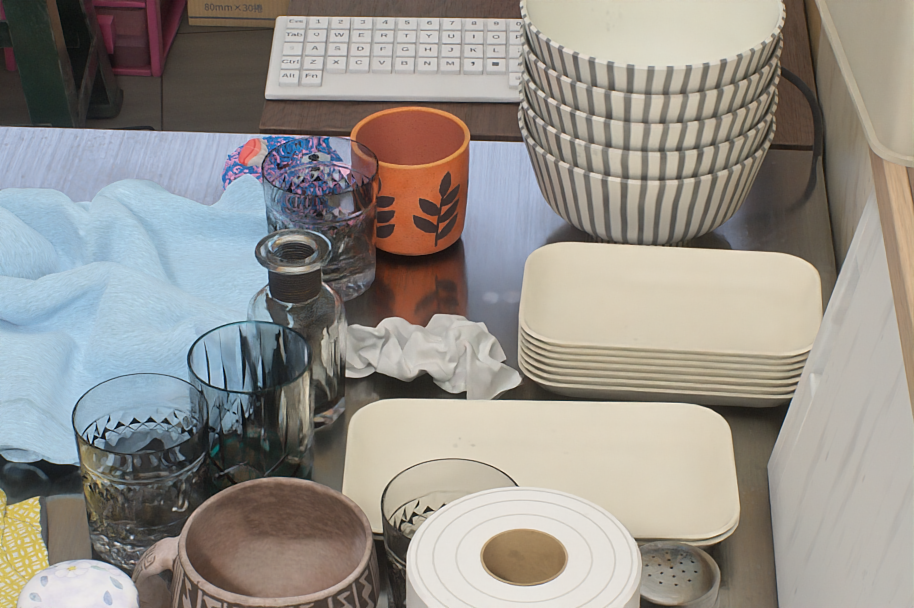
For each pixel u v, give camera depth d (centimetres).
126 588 131.2
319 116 198.3
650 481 157.4
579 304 169.0
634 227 175.5
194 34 380.7
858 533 133.2
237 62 373.2
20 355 163.1
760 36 177.3
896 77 128.6
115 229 173.5
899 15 127.9
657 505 155.4
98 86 361.1
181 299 167.1
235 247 180.8
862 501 133.8
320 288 159.6
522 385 167.6
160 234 181.0
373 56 203.8
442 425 161.5
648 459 159.3
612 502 155.6
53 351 165.1
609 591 113.6
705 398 163.8
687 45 183.0
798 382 162.9
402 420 161.6
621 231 176.1
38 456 159.6
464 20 208.9
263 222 179.8
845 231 181.7
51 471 159.6
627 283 171.2
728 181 174.1
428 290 177.3
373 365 167.2
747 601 149.0
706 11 182.1
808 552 143.4
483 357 166.9
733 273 171.2
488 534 117.0
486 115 198.5
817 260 180.6
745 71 170.1
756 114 173.2
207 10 381.5
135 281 166.8
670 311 168.3
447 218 178.8
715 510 154.3
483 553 116.0
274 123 197.4
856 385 140.6
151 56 367.0
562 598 113.2
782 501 152.8
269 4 380.2
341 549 146.9
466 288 177.5
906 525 124.2
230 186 182.8
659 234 176.0
